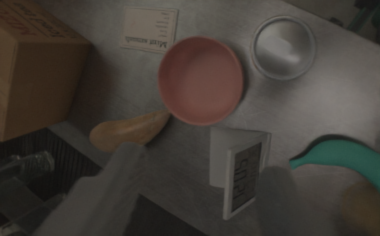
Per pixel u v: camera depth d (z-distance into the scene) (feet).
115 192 0.234
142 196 1.533
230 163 0.951
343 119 1.004
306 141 1.089
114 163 0.283
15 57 0.965
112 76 1.385
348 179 1.057
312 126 1.063
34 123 1.328
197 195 1.384
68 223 0.181
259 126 1.154
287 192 0.283
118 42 1.313
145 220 1.580
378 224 1.052
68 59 1.273
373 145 0.981
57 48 1.153
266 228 0.295
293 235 0.224
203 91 1.164
